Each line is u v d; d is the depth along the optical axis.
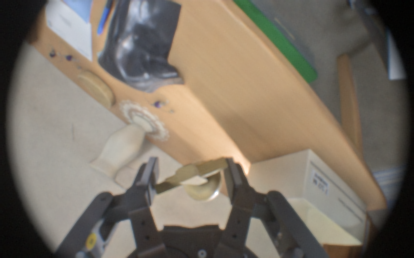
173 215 0.688
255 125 0.366
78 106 0.625
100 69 0.466
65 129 0.579
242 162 0.506
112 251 0.538
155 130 0.598
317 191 0.312
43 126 0.542
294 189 0.312
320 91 1.028
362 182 0.347
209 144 0.511
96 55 0.425
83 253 0.071
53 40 0.462
